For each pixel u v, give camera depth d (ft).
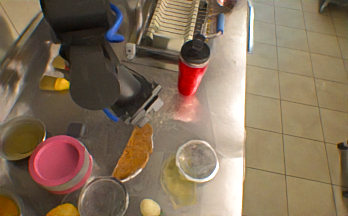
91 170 1.956
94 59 0.839
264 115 5.803
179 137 2.185
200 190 1.957
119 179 1.893
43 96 2.277
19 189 1.837
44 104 2.234
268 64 6.696
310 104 6.102
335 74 6.728
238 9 3.240
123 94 1.185
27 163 1.943
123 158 1.994
